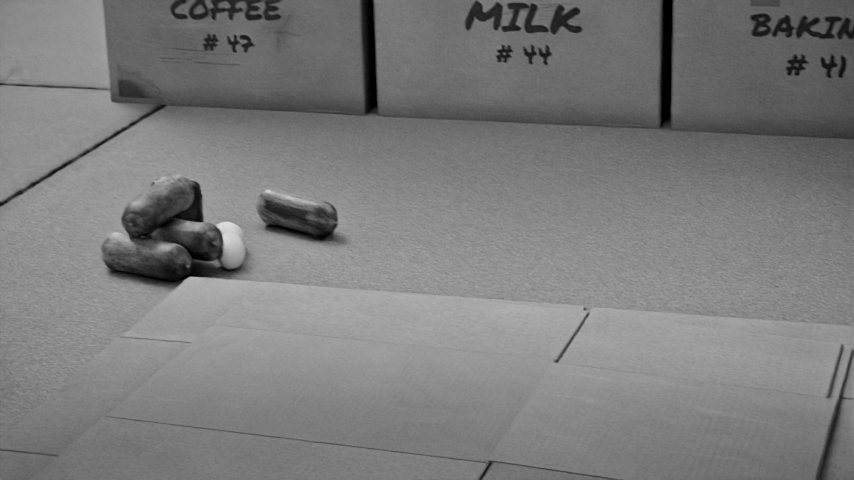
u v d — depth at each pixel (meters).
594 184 2.761
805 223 2.554
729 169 2.815
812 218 2.574
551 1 3.030
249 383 1.823
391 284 2.365
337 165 2.900
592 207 2.652
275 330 1.959
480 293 2.323
